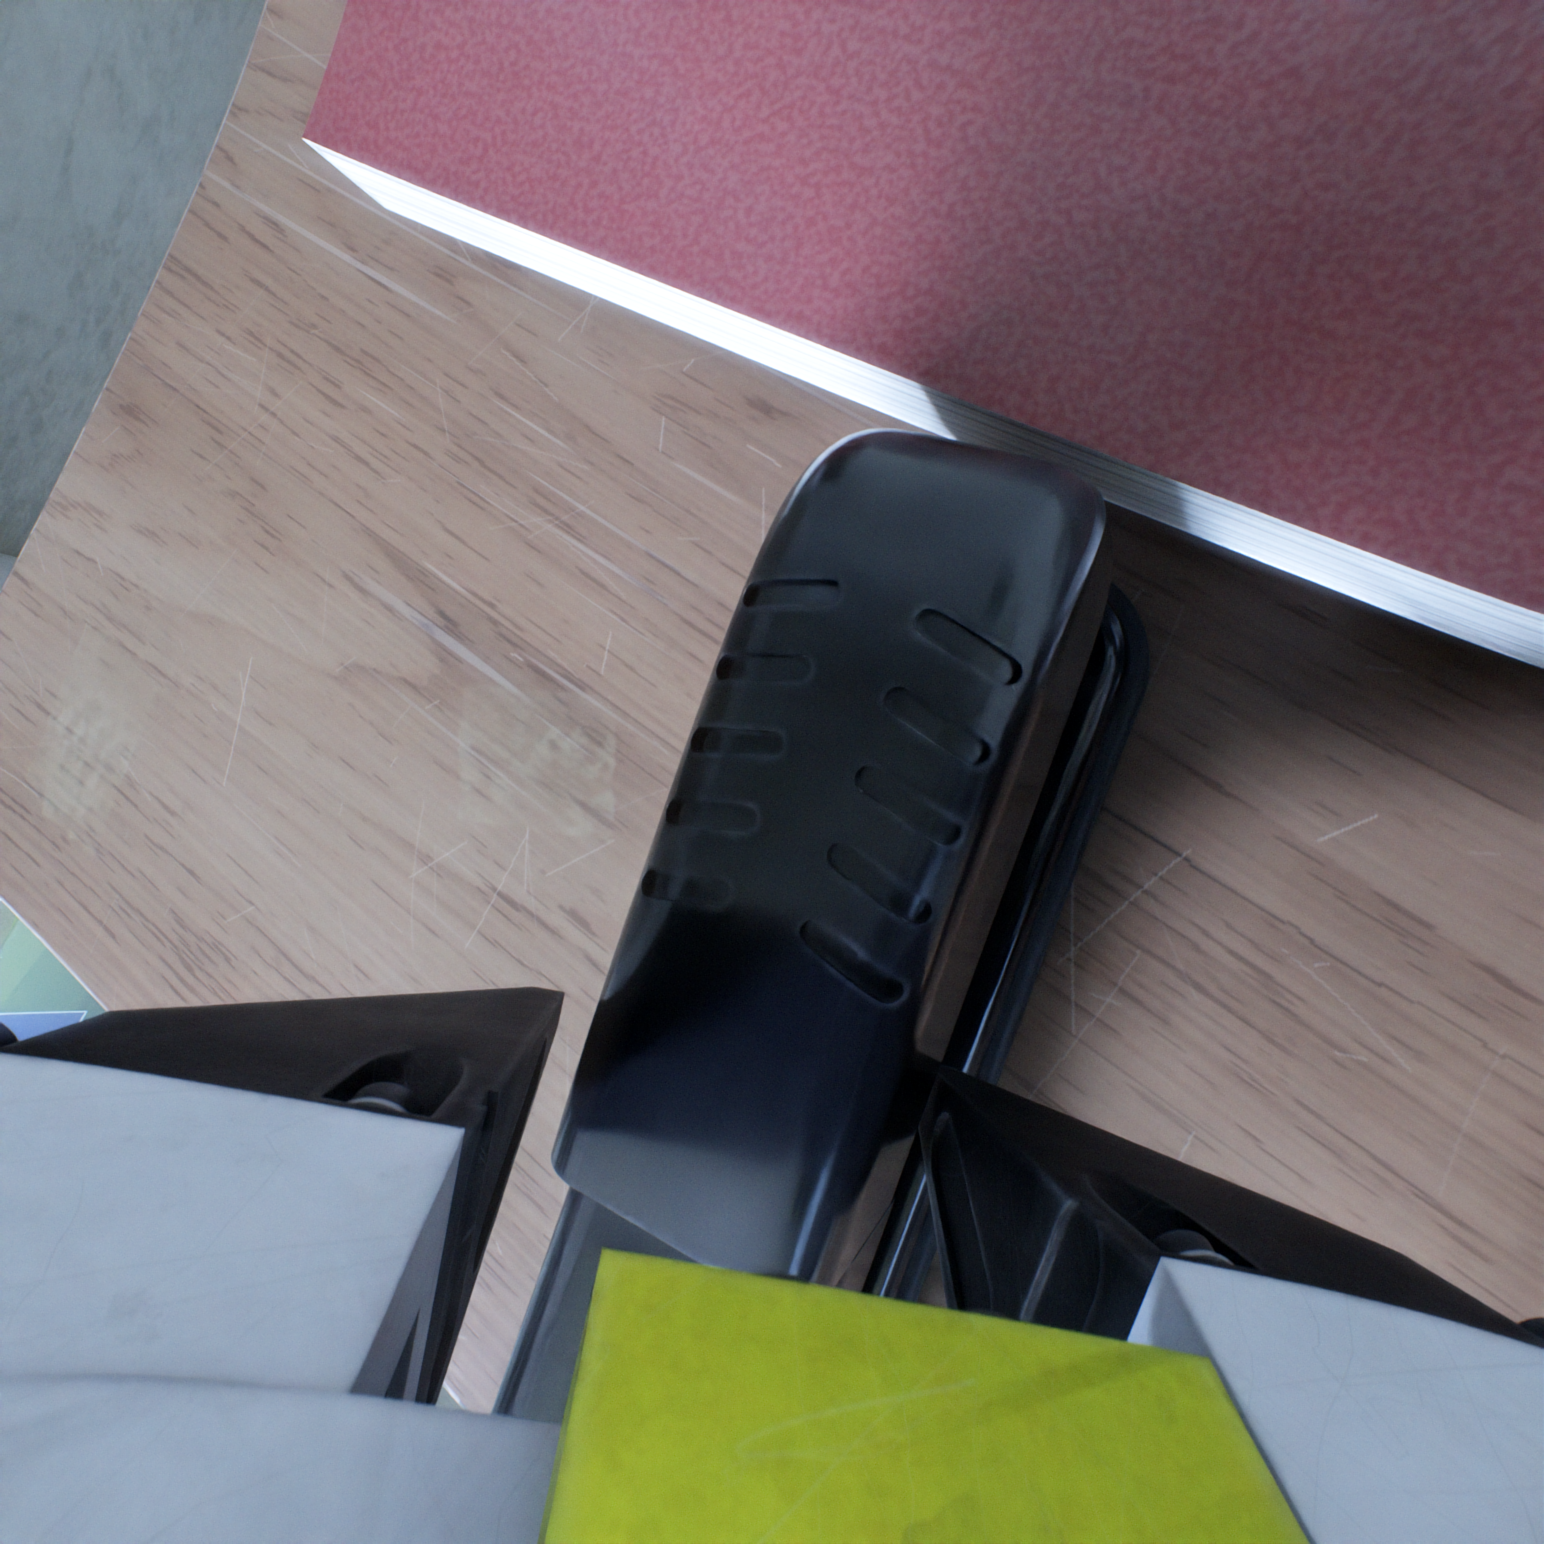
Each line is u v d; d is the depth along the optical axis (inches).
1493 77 4.14
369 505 8.70
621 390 7.88
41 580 10.11
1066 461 4.92
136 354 9.84
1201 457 4.38
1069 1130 4.45
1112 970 6.30
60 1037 2.93
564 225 5.66
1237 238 4.40
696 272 5.34
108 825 9.56
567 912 7.74
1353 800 5.90
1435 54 4.21
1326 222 4.28
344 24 6.31
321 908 8.59
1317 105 4.33
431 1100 3.33
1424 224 4.16
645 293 5.80
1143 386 4.49
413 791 8.34
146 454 9.71
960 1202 4.49
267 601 9.04
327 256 9.06
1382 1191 5.73
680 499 7.63
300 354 9.10
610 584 7.80
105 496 9.87
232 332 9.41
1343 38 4.32
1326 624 6.02
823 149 5.12
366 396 8.79
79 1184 2.24
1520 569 3.95
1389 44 4.27
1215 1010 6.08
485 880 8.02
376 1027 3.74
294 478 9.03
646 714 7.61
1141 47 4.60
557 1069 7.67
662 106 5.48
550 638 7.96
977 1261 4.16
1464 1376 2.69
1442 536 4.04
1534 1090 5.53
